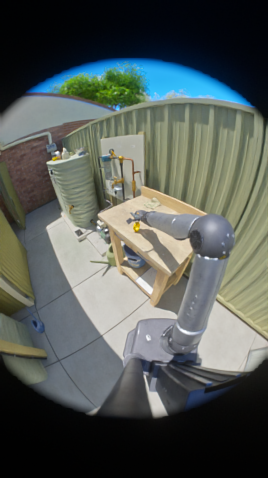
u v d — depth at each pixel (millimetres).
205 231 198
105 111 2710
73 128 2540
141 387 83
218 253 190
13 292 919
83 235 2028
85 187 1765
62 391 470
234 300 995
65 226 2379
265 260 605
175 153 859
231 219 741
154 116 755
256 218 590
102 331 1065
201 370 169
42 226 2451
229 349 726
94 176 2110
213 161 665
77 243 2010
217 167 667
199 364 249
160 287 886
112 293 1390
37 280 1479
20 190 2519
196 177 844
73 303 1283
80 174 1594
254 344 627
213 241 188
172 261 655
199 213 838
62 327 1055
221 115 402
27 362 508
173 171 976
